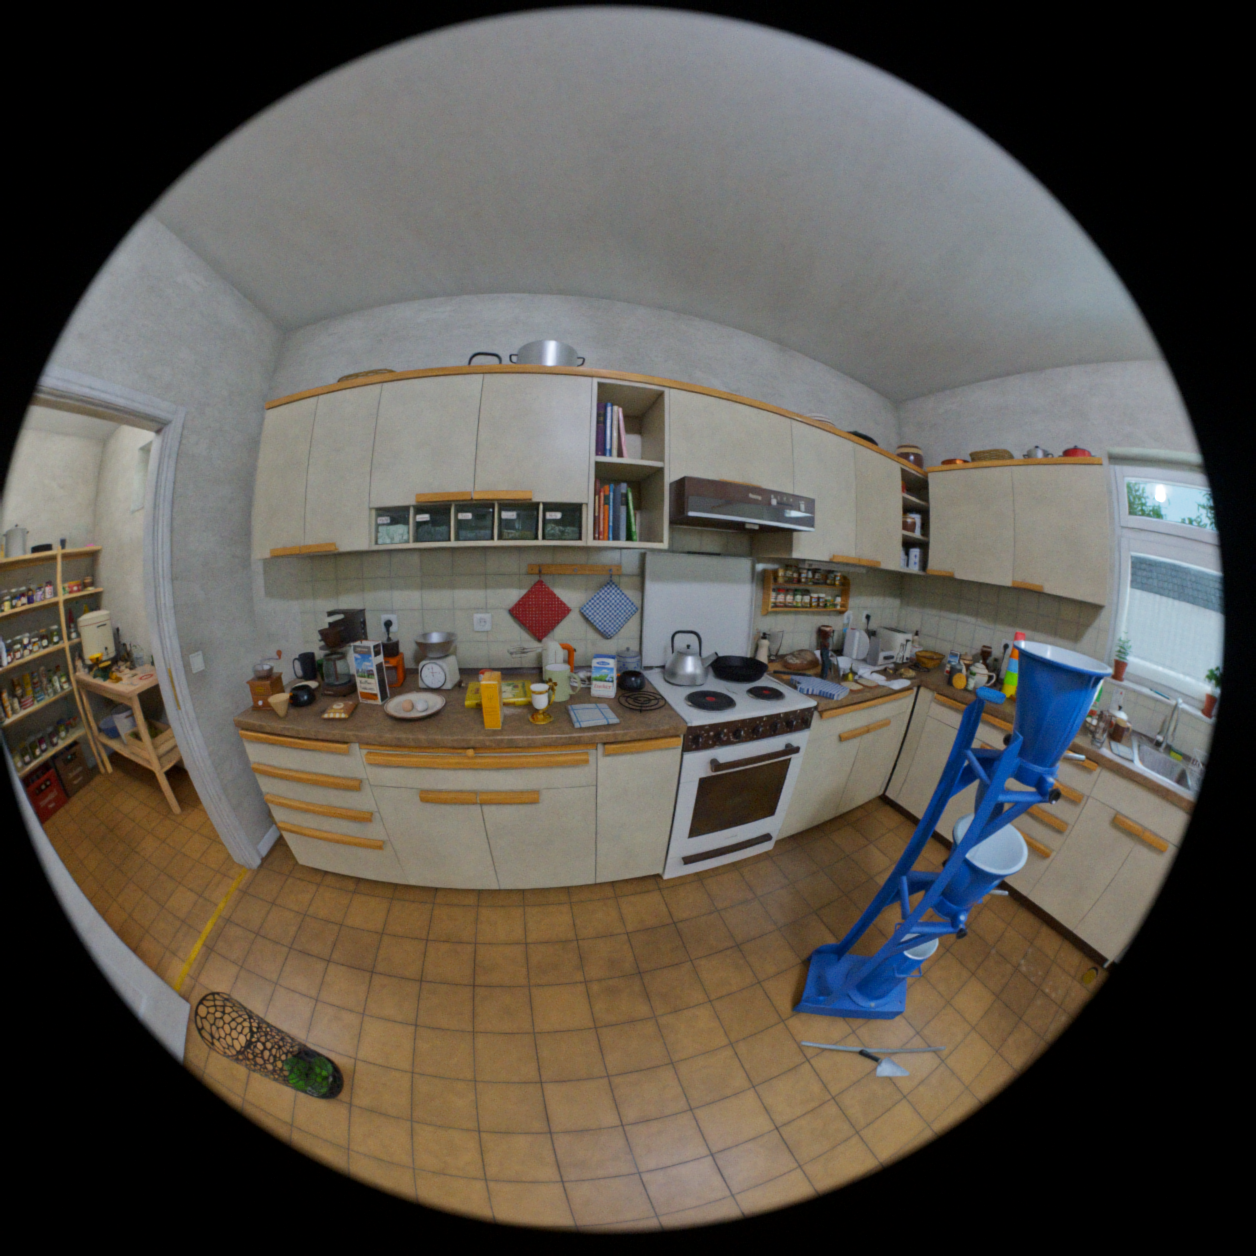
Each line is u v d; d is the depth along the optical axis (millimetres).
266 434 849
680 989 752
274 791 866
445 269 945
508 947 920
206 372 543
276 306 716
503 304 1227
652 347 1416
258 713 858
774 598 1732
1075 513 536
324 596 1325
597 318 1333
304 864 936
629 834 1183
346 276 766
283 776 843
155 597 567
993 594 1271
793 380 1587
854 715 1331
